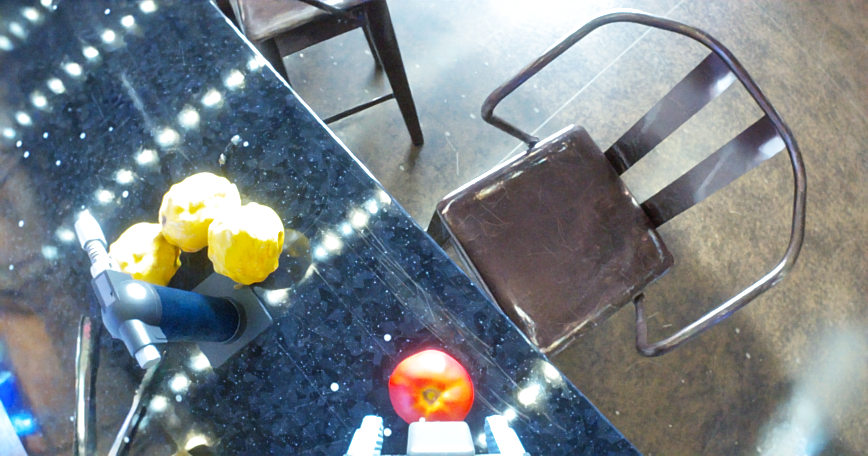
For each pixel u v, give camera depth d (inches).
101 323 13.26
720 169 23.01
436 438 5.98
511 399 13.19
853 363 53.53
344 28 35.78
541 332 26.55
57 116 15.63
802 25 73.31
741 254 58.30
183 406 12.66
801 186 18.03
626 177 61.04
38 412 12.06
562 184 29.36
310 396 13.01
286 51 35.05
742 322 55.41
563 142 30.08
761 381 52.96
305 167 15.16
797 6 75.01
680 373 53.34
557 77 65.40
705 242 58.66
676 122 24.34
